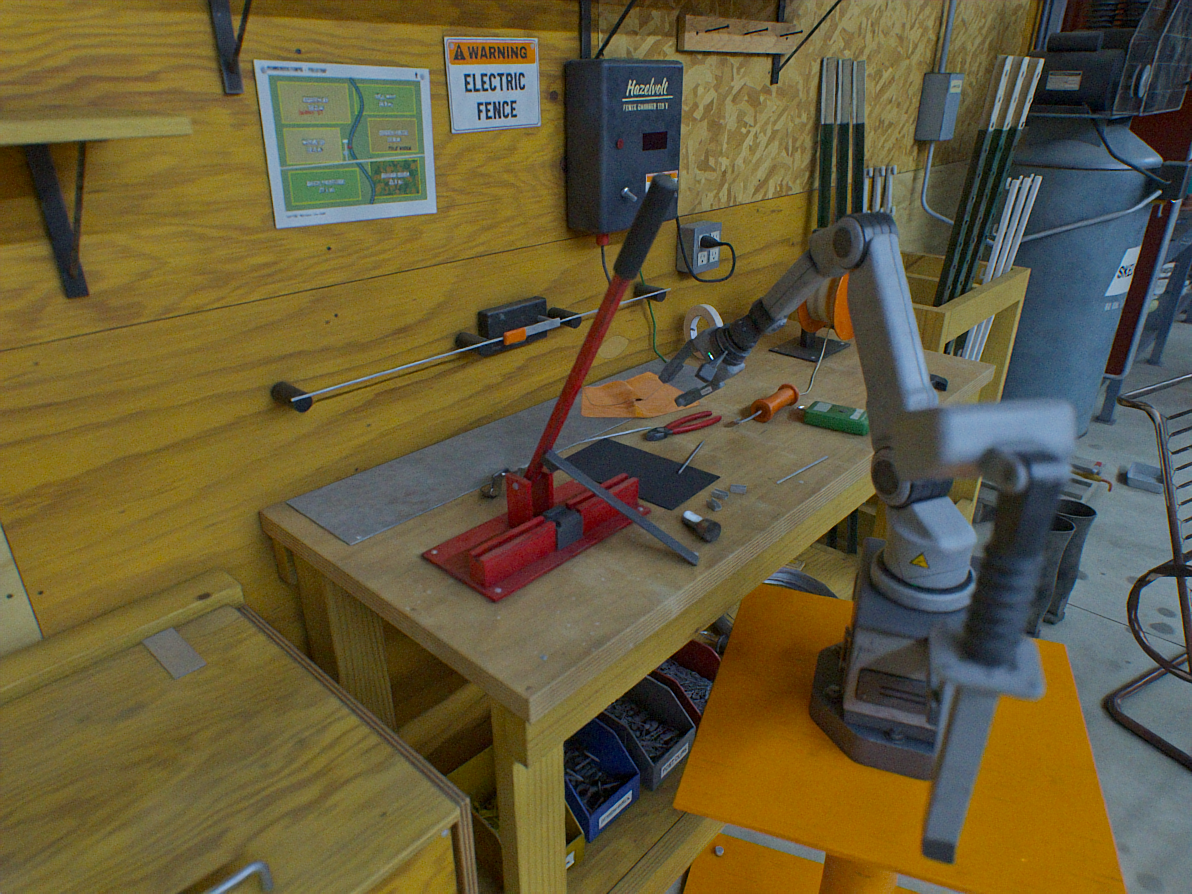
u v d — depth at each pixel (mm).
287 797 856
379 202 1246
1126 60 2277
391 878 829
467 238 1398
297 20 1080
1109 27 2615
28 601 1042
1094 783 999
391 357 1351
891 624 943
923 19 2434
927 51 2518
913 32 2411
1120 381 3741
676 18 1627
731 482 1335
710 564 1113
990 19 2812
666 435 1494
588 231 1527
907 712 984
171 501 1143
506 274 1488
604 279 1696
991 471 474
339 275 1236
